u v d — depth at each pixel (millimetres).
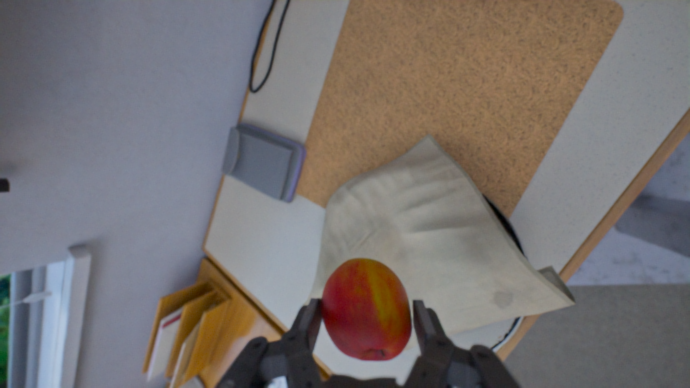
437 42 336
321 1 418
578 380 875
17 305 480
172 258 583
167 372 587
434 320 153
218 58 453
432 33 338
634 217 696
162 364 567
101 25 317
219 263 592
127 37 342
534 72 289
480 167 321
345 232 353
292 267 485
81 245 413
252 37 486
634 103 254
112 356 577
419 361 110
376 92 380
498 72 305
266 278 520
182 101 438
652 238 643
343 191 367
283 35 461
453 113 332
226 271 581
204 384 671
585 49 267
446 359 117
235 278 568
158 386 775
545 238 295
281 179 438
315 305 169
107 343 549
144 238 502
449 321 289
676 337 758
